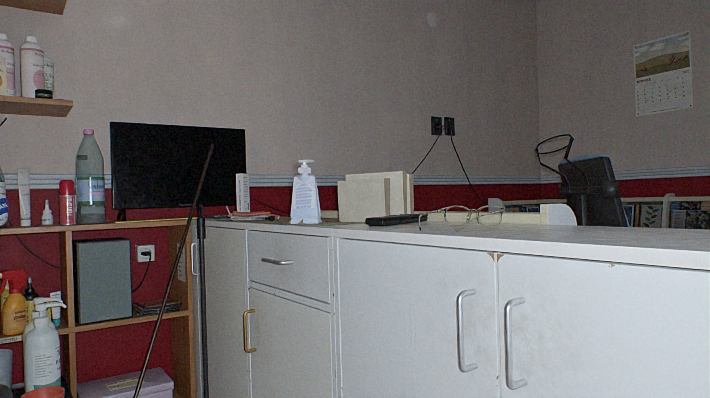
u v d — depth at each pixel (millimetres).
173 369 2047
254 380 1429
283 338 1271
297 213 1262
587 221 1982
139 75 2019
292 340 1230
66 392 1498
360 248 983
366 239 963
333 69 2544
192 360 1859
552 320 640
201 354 1819
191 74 2137
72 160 1882
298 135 2426
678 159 2787
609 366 581
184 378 1920
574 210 2173
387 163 2735
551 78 3417
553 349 640
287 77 2396
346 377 1037
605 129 3120
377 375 949
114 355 1956
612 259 573
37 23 1823
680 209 2627
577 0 3248
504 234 776
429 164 2911
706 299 498
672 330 525
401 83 2798
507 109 3313
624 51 3012
